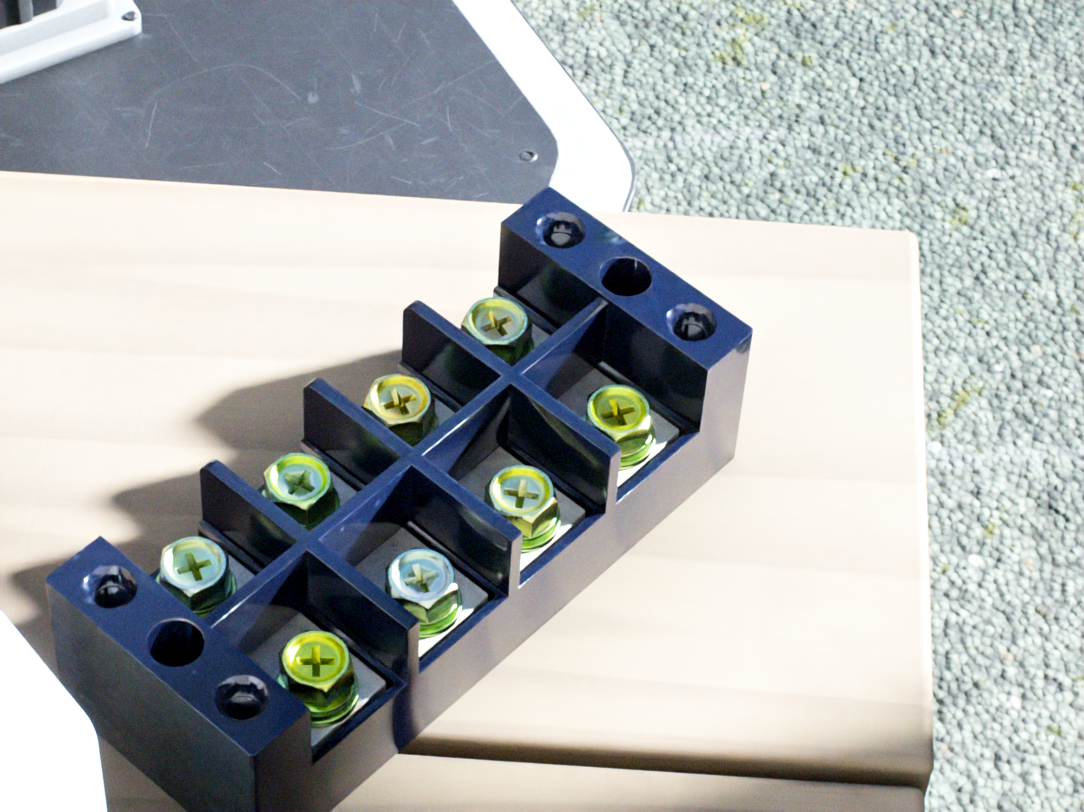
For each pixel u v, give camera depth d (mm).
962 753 1416
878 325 515
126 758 455
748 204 1622
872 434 500
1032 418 1541
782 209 1621
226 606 437
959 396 1548
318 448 472
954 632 1458
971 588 1474
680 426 479
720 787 457
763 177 1635
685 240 524
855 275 521
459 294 514
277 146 1277
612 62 1683
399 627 437
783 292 518
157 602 435
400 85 1302
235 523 456
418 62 1311
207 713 424
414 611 449
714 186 1629
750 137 1653
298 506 458
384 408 471
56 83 1294
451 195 1264
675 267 520
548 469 472
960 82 1687
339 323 509
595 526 467
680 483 484
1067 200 1636
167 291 512
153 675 428
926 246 1610
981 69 1694
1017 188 1639
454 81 1305
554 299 485
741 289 518
